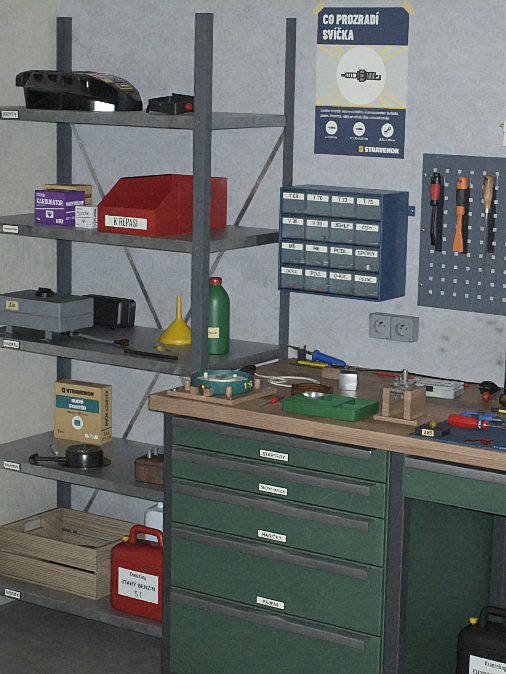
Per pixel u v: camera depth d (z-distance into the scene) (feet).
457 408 13.723
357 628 13.277
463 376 14.936
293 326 15.927
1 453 16.558
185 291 16.623
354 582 13.234
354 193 14.768
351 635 13.242
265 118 15.202
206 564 14.082
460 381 14.846
